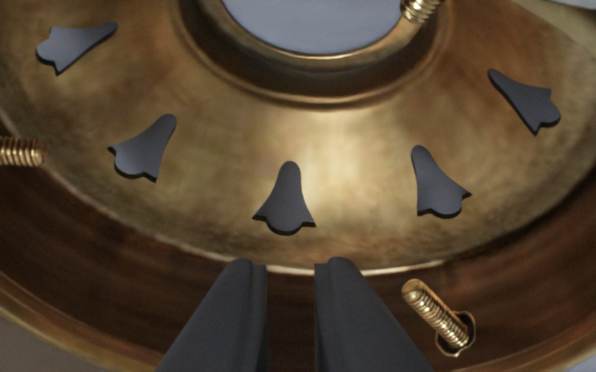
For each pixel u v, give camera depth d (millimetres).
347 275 91
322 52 207
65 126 197
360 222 210
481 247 209
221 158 209
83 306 206
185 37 198
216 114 207
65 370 225
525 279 200
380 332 80
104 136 200
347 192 209
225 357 77
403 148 204
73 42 211
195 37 200
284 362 214
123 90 197
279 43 206
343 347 79
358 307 85
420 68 198
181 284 216
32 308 200
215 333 81
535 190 195
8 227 197
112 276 211
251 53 207
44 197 204
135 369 208
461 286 209
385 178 207
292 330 216
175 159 207
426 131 201
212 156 208
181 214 212
